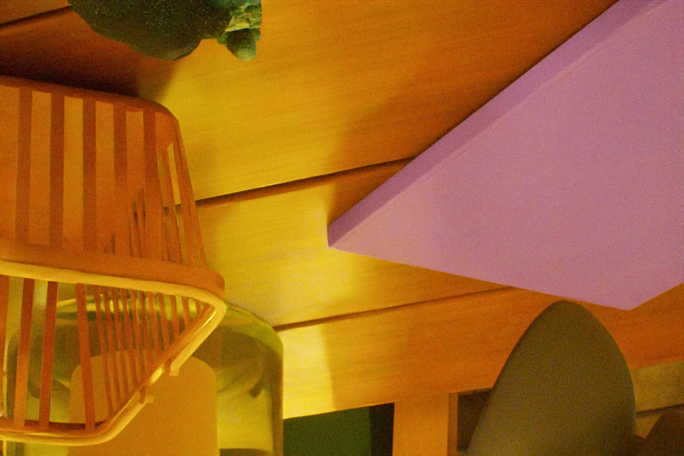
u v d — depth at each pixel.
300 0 0.429
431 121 0.502
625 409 0.166
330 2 0.431
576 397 0.158
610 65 0.452
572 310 0.167
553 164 0.514
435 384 0.768
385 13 0.438
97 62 0.455
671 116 0.485
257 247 0.592
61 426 0.564
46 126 0.484
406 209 0.543
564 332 0.162
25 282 0.570
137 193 0.514
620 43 0.440
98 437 0.558
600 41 0.439
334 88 0.478
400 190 0.530
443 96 0.486
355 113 0.494
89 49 0.448
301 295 0.642
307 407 0.794
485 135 0.492
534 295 0.657
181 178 0.469
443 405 0.948
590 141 0.499
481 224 0.558
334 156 0.523
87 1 0.336
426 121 0.502
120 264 0.417
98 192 0.532
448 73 0.472
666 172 0.524
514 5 0.437
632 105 0.477
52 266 0.409
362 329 0.686
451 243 0.574
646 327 0.704
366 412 1.926
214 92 0.476
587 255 0.592
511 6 0.437
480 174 0.519
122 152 0.446
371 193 0.549
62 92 0.449
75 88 0.455
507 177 0.522
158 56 0.347
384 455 1.940
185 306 0.465
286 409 0.796
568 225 0.563
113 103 0.455
